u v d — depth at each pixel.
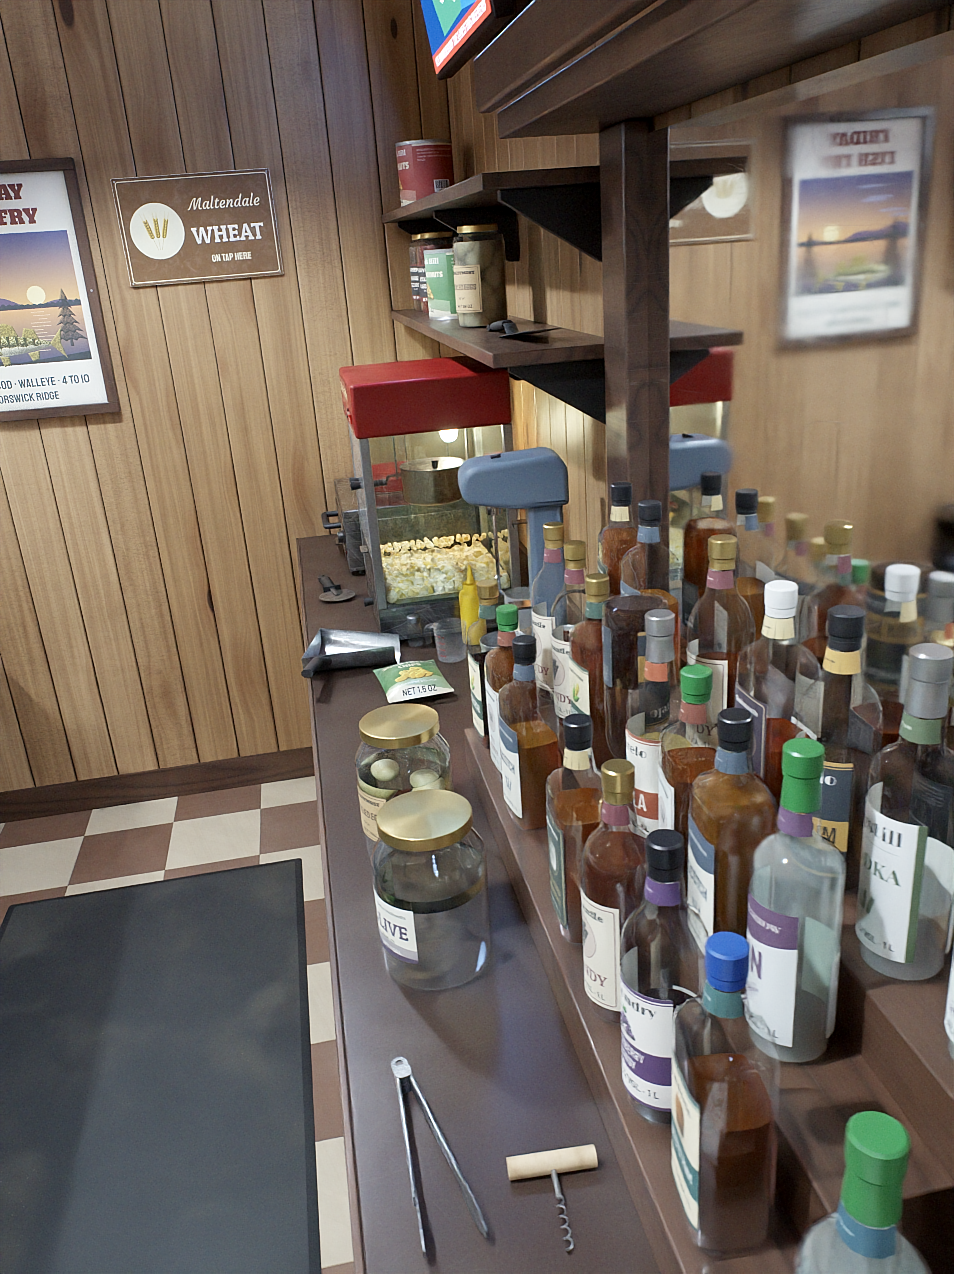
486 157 2.651
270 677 3.603
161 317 3.127
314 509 3.422
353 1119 1.112
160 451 3.262
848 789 1.005
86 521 3.297
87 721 3.534
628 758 1.246
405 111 3.050
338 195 3.097
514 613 1.537
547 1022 1.229
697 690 1.085
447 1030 1.228
